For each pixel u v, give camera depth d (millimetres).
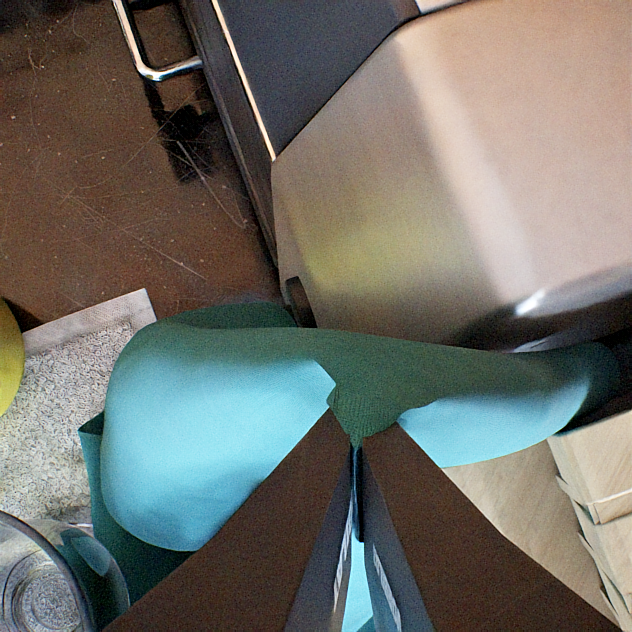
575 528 351
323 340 150
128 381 231
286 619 77
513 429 179
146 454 234
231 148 421
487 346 230
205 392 168
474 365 166
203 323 298
